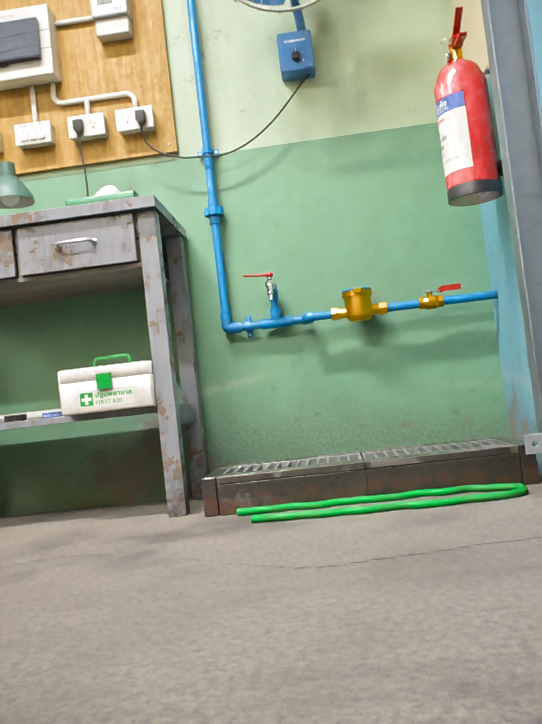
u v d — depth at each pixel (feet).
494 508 4.956
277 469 6.067
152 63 7.768
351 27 7.661
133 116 7.605
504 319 6.997
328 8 7.691
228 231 7.679
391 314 7.495
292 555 4.204
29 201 7.668
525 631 2.549
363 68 7.631
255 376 7.587
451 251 7.471
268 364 7.581
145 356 7.696
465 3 7.063
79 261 6.381
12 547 5.625
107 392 6.304
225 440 7.585
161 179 7.765
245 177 7.688
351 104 7.626
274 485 5.984
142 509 6.999
